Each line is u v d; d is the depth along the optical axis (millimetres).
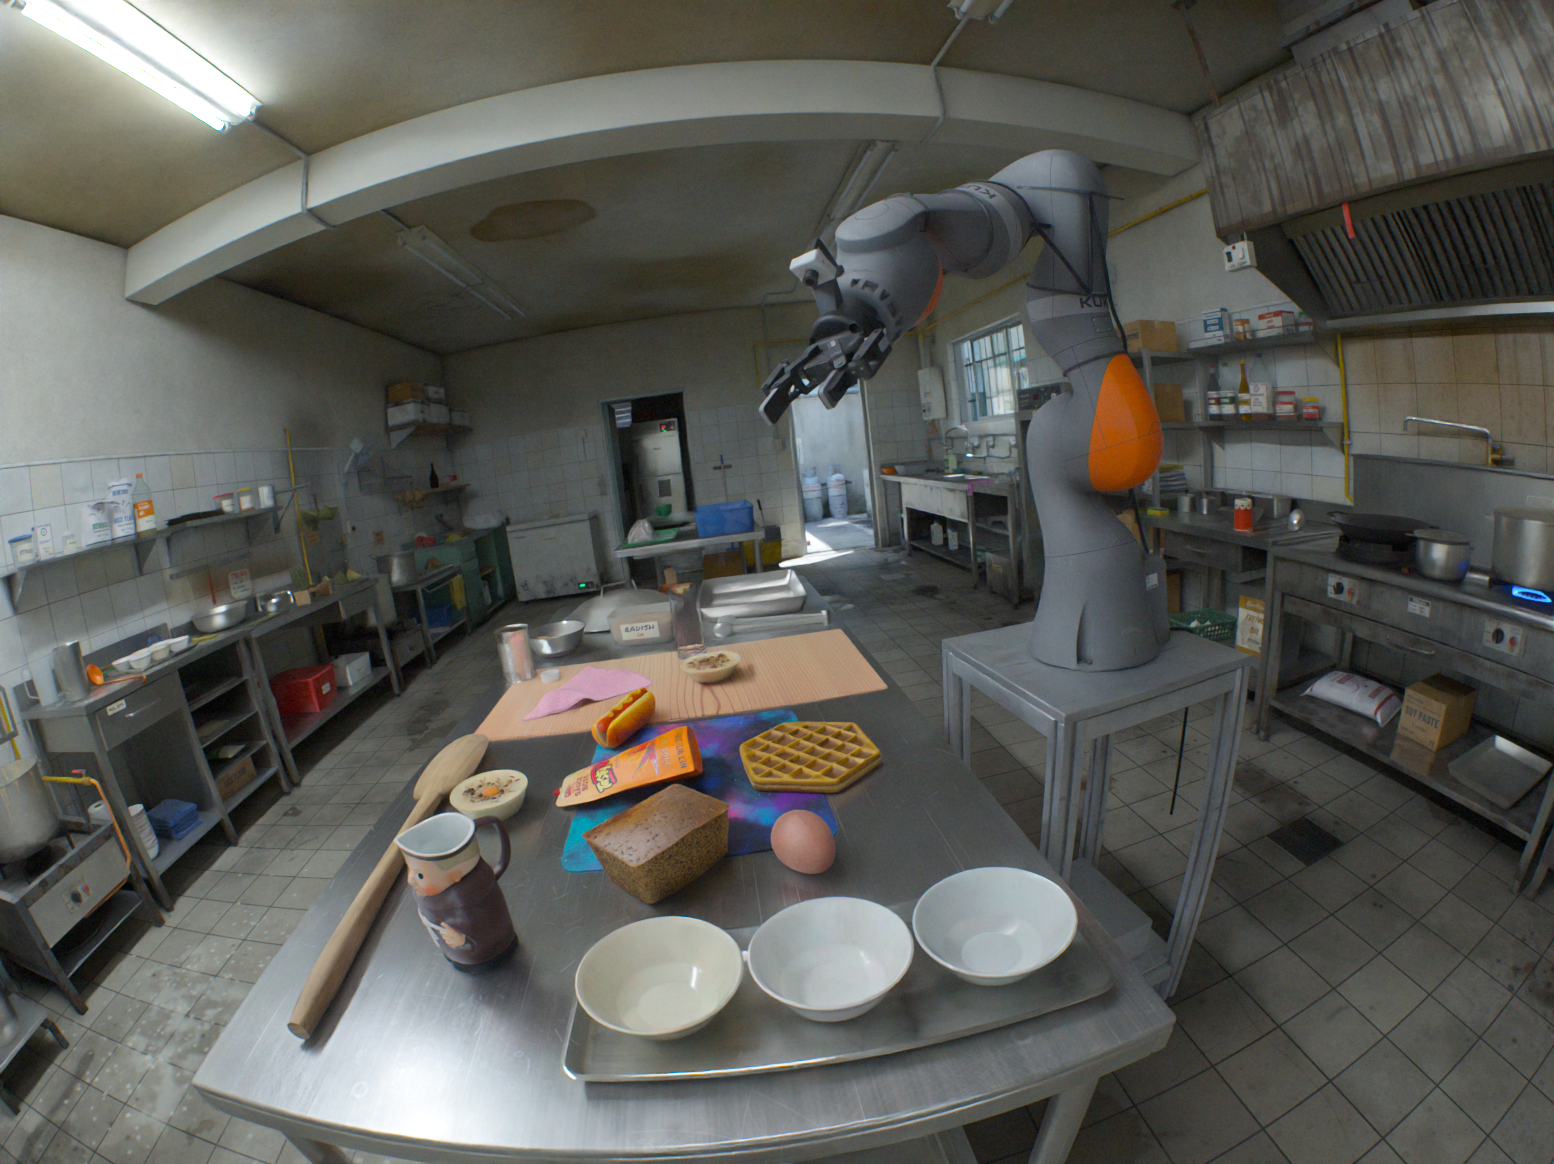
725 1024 410
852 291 652
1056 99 2154
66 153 856
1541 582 838
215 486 2675
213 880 1668
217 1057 296
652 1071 365
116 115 891
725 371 6807
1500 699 1231
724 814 609
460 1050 372
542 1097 337
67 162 900
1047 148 2387
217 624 2349
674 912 552
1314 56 998
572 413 6696
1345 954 959
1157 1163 686
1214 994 1029
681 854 567
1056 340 880
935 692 3061
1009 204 736
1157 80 1946
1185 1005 1031
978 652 1100
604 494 6922
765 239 4437
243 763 2194
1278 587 1882
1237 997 994
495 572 6358
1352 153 979
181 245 1784
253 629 2335
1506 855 911
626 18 1597
